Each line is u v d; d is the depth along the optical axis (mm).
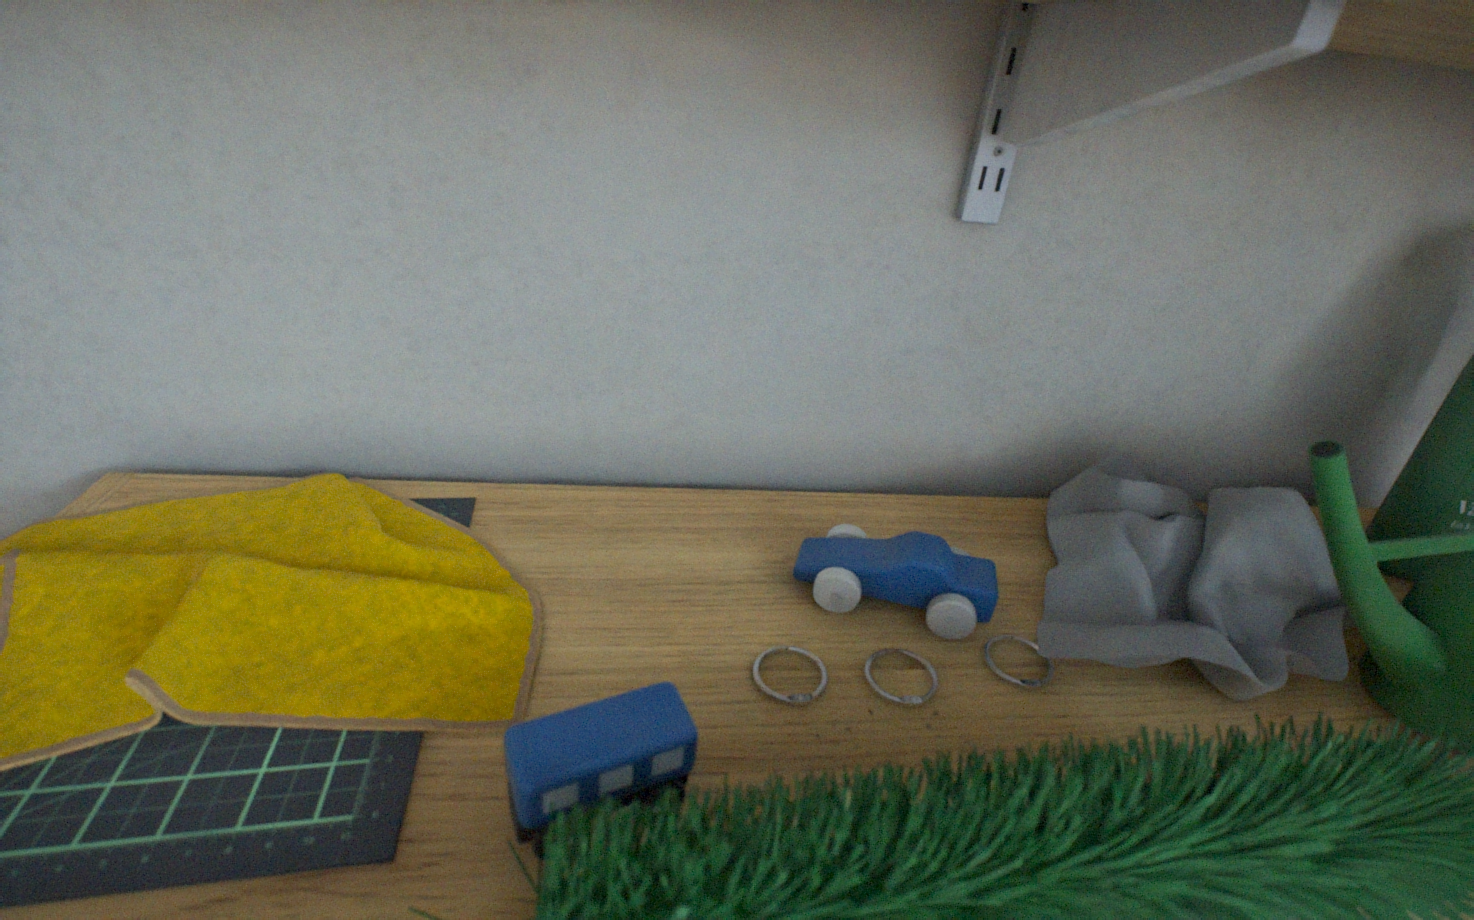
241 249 426
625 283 465
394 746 315
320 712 323
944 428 549
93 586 358
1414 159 496
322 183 415
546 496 495
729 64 414
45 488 478
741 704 361
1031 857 236
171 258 423
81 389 452
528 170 426
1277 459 606
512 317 466
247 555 384
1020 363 531
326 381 469
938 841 220
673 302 475
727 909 209
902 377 523
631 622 401
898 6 411
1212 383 562
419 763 313
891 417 538
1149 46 304
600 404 502
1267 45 246
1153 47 302
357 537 407
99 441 468
